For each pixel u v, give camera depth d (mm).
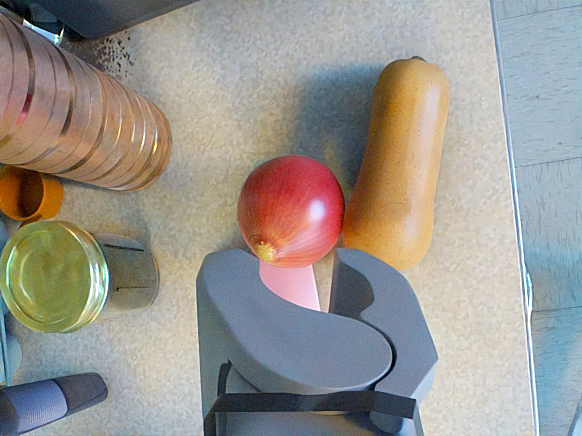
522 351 410
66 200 465
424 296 418
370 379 180
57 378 427
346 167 413
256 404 178
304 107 412
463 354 419
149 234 455
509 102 1197
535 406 415
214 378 222
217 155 432
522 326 407
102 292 375
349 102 405
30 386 396
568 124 1179
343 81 403
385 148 359
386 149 359
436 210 405
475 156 393
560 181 1203
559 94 1173
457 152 395
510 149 388
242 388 190
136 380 480
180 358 468
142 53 430
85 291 363
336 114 408
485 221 400
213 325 207
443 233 407
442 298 415
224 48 417
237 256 253
